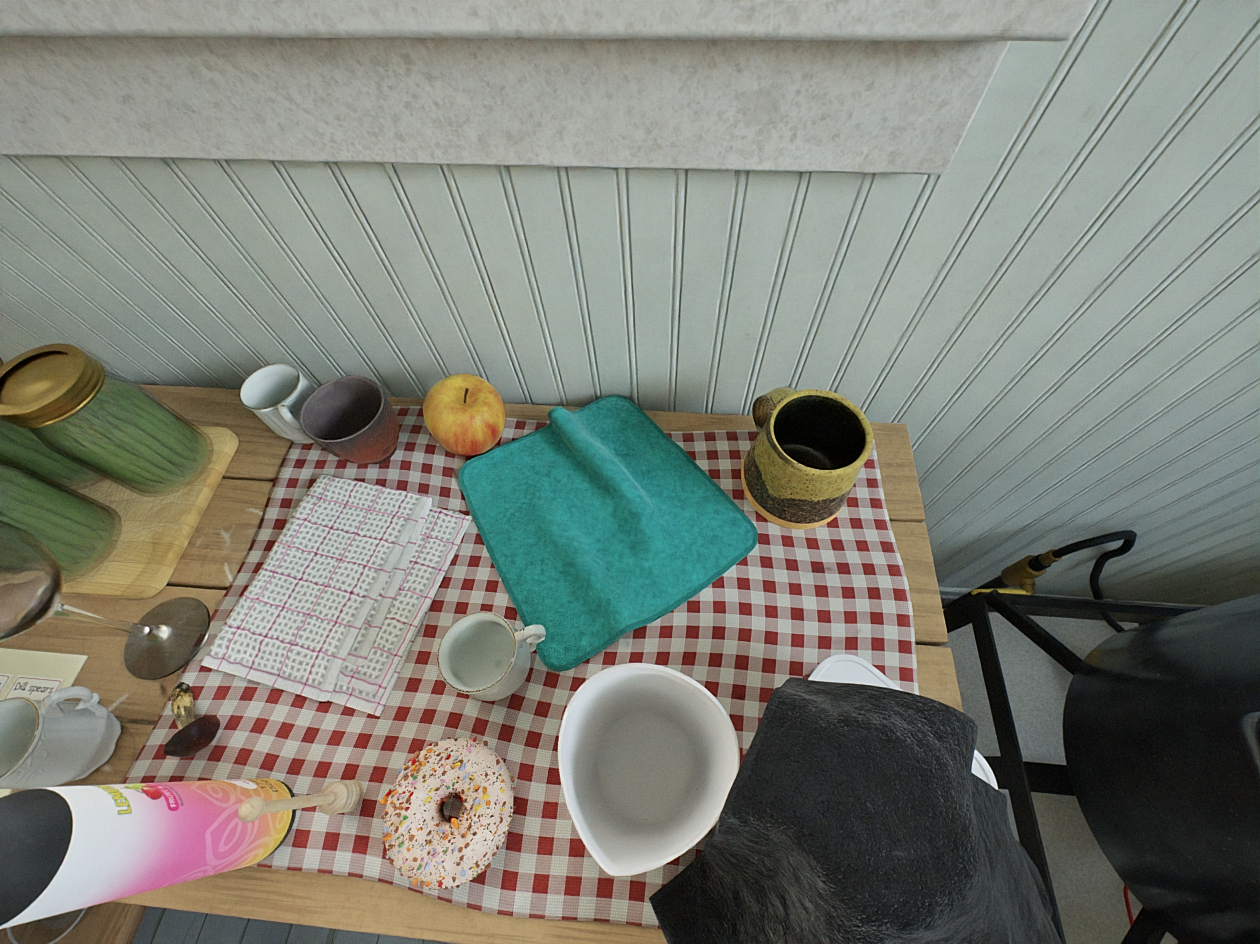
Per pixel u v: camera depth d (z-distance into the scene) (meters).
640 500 0.472
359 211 0.390
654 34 0.244
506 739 0.395
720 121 0.300
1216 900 0.380
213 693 0.416
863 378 0.506
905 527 0.470
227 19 0.253
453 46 0.279
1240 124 0.293
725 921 0.295
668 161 0.323
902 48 0.263
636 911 0.343
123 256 0.448
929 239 0.371
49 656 0.434
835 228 0.370
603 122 0.306
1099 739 0.470
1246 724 0.324
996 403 0.522
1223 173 0.317
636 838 0.320
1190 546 0.767
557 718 0.401
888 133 0.298
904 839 0.228
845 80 0.278
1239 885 0.360
